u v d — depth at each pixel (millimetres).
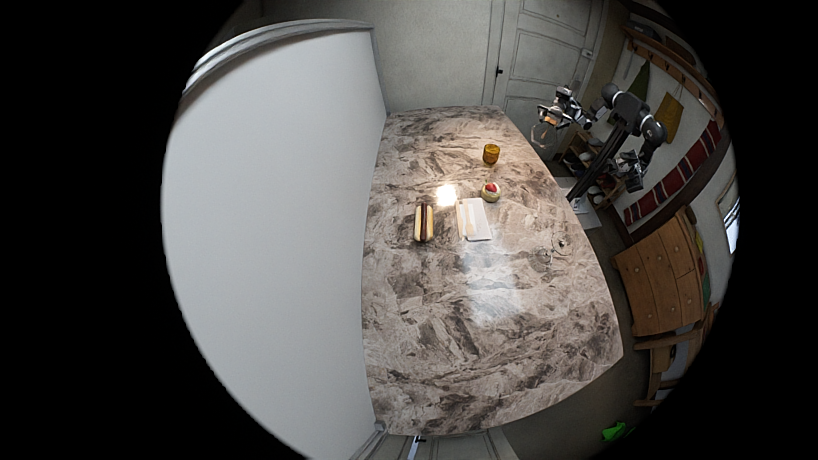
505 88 1162
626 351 646
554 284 475
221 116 71
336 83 400
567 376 290
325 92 347
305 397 102
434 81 1061
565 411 484
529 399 267
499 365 346
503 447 243
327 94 359
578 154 1593
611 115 519
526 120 1444
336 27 286
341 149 462
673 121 477
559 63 965
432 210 606
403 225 606
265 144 174
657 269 637
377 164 799
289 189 240
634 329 721
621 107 448
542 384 291
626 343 694
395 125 1021
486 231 583
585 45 778
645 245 784
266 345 100
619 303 934
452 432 213
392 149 867
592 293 439
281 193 218
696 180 380
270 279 161
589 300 427
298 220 259
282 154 219
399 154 840
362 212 591
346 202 476
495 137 934
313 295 254
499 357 360
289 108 222
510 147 881
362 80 621
